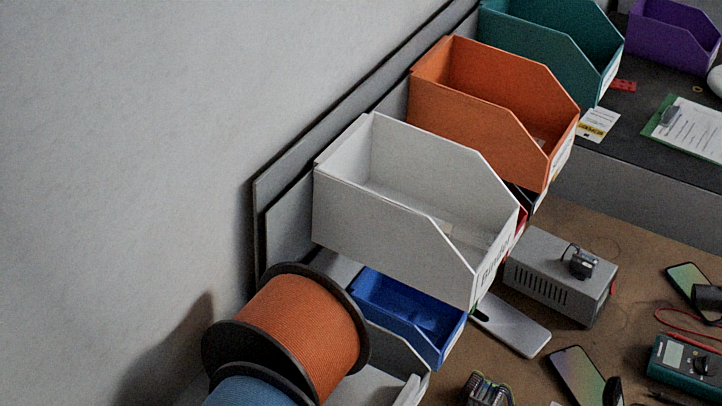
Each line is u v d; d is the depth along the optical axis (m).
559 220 1.982
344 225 1.129
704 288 1.764
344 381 1.041
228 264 1.060
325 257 1.230
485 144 1.311
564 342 1.679
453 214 1.239
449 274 1.079
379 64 1.304
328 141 1.170
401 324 1.319
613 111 2.209
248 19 0.953
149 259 0.909
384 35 1.292
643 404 1.567
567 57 1.495
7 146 0.692
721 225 1.983
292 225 1.108
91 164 0.788
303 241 1.151
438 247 1.069
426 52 1.407
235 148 1.002
